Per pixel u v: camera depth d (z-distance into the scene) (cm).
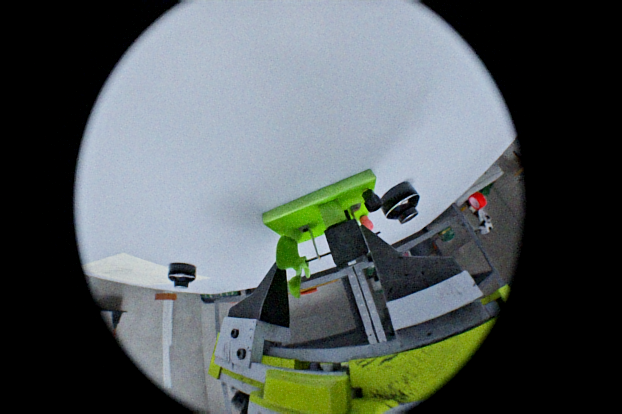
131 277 20.7
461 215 65.0
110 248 10.4
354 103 6.3
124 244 10.6
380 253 7.1
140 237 10.5
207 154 6.7
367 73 5.1
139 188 6.5
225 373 5.9
